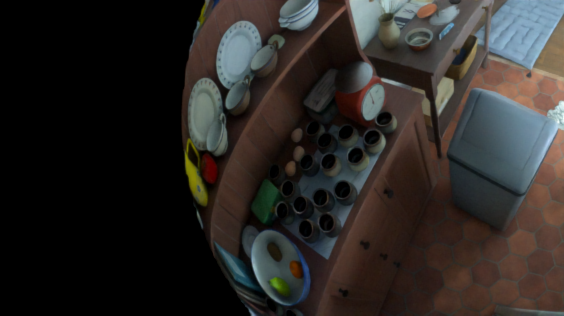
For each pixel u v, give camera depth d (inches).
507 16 106.71
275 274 24.09
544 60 97.31
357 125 39.17
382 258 44.86
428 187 62.82
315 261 27.52
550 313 17.62
